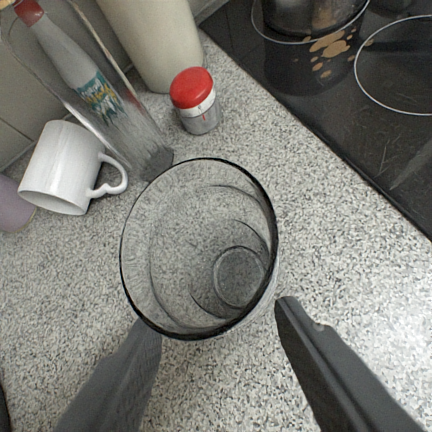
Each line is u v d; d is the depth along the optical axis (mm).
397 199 231
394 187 235
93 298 295
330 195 256
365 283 219
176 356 243
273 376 213
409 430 53
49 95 409
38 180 282
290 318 104
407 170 237
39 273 334
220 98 354
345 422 59
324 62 315
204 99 291
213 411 217
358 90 285
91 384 81
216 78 371
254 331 231
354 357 76
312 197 261
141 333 109
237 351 229
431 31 285
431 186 226
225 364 228
